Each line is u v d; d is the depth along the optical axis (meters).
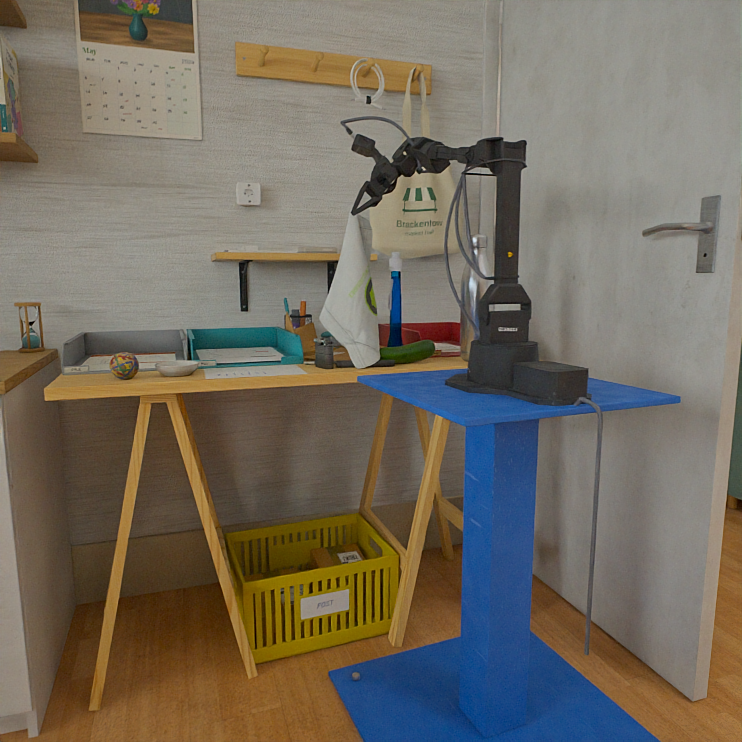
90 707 1.264
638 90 1.338
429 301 1.917
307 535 1.887
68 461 1.643
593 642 1.508
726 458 1.205
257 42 1.638
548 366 0.992
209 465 1.769
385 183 1.312
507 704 1.182
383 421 1.797
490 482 1.097
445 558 1.969
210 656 1.458
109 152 1.563
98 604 1.694
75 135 1.532
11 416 1.137
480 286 1.380
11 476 1.115
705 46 1.168
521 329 1.107
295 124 1.703
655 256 1.317
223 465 1.783
